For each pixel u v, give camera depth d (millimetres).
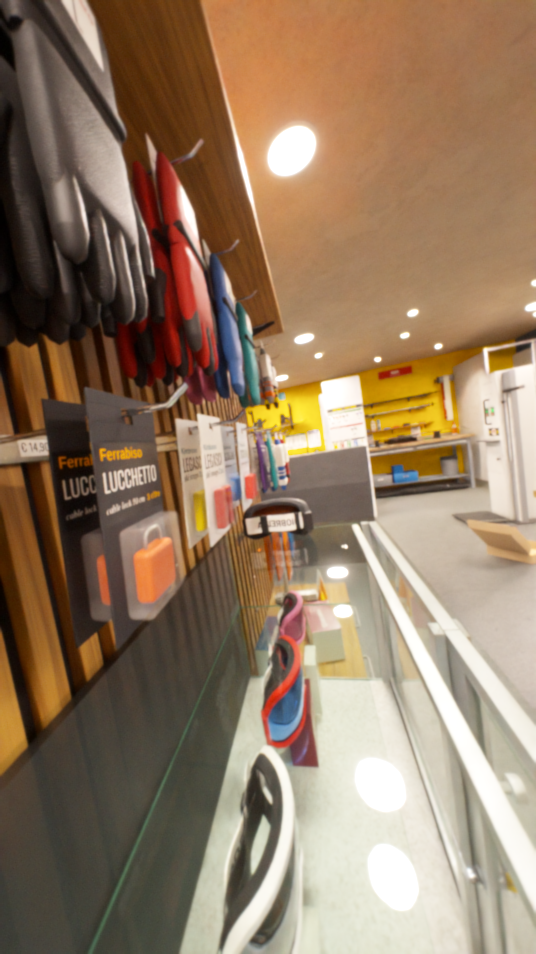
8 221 200
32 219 199
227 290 599
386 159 1252
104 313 271
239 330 779
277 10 770
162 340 445
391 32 850
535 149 1326
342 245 1773
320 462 2658
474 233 1873
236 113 989
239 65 867
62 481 216
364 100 1014
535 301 3333
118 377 523
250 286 1025
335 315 2792
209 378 636
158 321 381
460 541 2920
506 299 3120
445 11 825
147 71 423
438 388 5393
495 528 2287
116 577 216
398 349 4444
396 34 856
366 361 4875
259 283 1016
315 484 2689
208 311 443
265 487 1014
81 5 223
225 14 762
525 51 950
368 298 2548
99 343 498
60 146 186
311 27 812
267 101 969
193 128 506
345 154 1198
